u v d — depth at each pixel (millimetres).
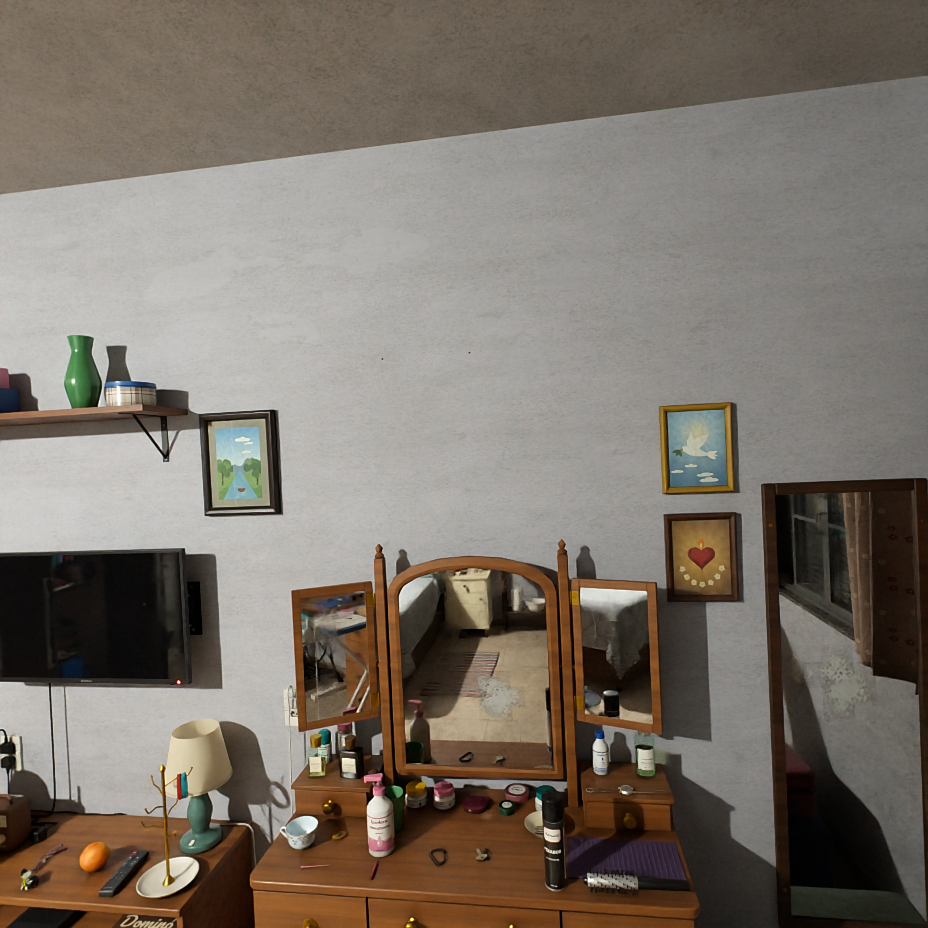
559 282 1767
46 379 2029
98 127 1670
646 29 1381
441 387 1827
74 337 1848
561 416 1775
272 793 1940
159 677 1870
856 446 1656
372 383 1859
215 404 1939
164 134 1721
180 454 1962
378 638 1776
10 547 2065
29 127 1655
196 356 1945
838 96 1643
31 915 1743
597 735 1700
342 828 1654
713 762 1732
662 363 1728
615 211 1739
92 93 1519
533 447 1789
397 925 1416
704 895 1744
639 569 1751
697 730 1737
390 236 1840
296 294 1890
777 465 1688
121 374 1987
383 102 1616
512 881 1419
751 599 1706
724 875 1734
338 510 1885
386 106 1635
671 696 1745
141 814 2012
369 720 1885
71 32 1305
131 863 1725
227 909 1795
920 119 1614
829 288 1658
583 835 1576
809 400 1672
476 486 1817
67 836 1902
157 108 1595
